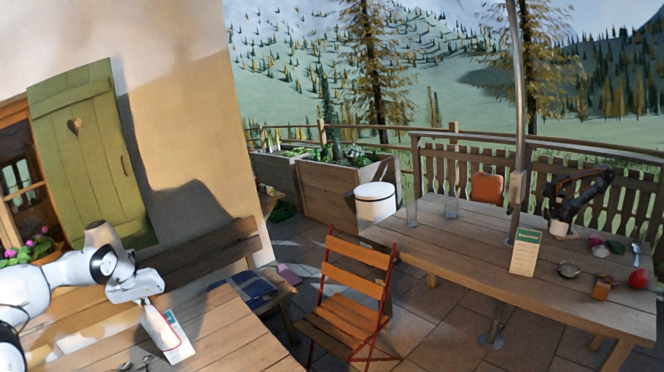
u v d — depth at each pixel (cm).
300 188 364.7
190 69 141.3
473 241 132.5
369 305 205.7
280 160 385.5
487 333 156.1
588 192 108.0
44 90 84.6
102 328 125.8
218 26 145.0
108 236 60.0
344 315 139.3
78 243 107.7
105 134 107.6
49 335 98.3
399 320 185.9
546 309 82.4
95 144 105.9
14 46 71.3
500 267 109.4
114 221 118.1
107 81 100.9
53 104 88.2
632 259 85.0
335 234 320.9
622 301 68.7
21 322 27.3
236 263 182.7
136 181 120.9
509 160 208.2
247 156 175.6
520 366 126.0
